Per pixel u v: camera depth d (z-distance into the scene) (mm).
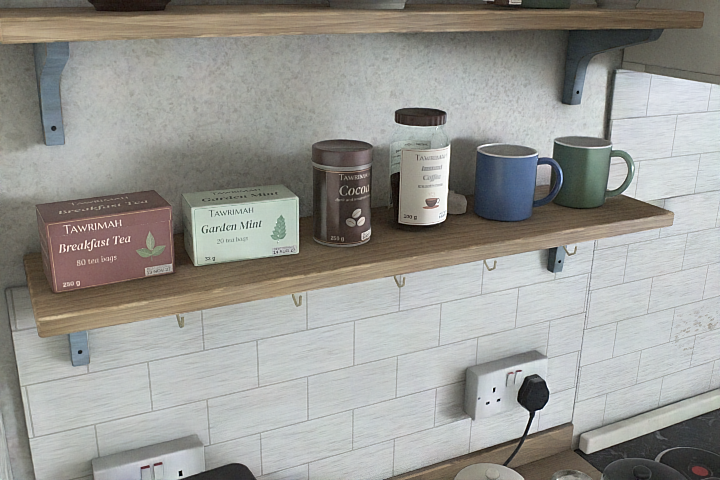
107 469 997
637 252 1382
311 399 1153
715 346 1583
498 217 1042
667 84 1288
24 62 842
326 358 1142
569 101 1186
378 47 1033
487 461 1357
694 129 1352
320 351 1133
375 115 1063
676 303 1479
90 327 760
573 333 1370
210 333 1042
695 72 1100
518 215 1041
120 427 1024
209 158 974
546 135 1212
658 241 1399
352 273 882
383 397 1215
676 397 1576
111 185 928
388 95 1062
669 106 1306
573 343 1379
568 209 1108
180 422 1063
